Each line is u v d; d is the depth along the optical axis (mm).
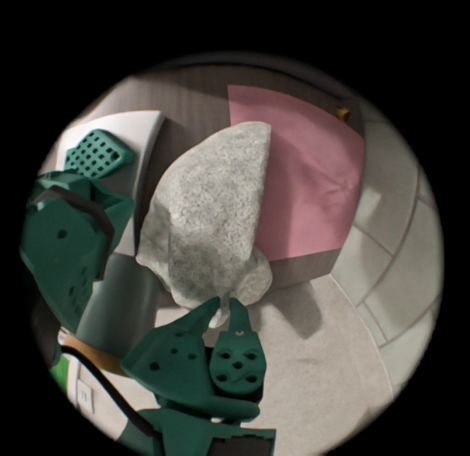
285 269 197
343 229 164
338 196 125
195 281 106
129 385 124
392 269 84
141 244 112
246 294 185
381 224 96
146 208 104
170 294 187
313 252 184
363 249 142
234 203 80
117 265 109
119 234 61
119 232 59
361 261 149
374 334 103
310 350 190
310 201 128
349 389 89
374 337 101
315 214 140
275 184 112
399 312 62
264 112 60
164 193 84
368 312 129
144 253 118
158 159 77
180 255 84
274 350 206
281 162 96
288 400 120
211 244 90
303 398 116
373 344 101
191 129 66
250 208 85
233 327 73
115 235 54
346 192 121
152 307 126
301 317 253
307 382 140
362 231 139
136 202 87
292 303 285
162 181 76
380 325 95
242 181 74
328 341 193
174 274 93
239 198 79
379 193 82
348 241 175
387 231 87
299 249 174
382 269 104
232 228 88
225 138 63
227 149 64
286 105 51
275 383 153
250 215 87
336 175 105
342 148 78
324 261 207
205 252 93
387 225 85
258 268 142
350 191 119
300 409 98
